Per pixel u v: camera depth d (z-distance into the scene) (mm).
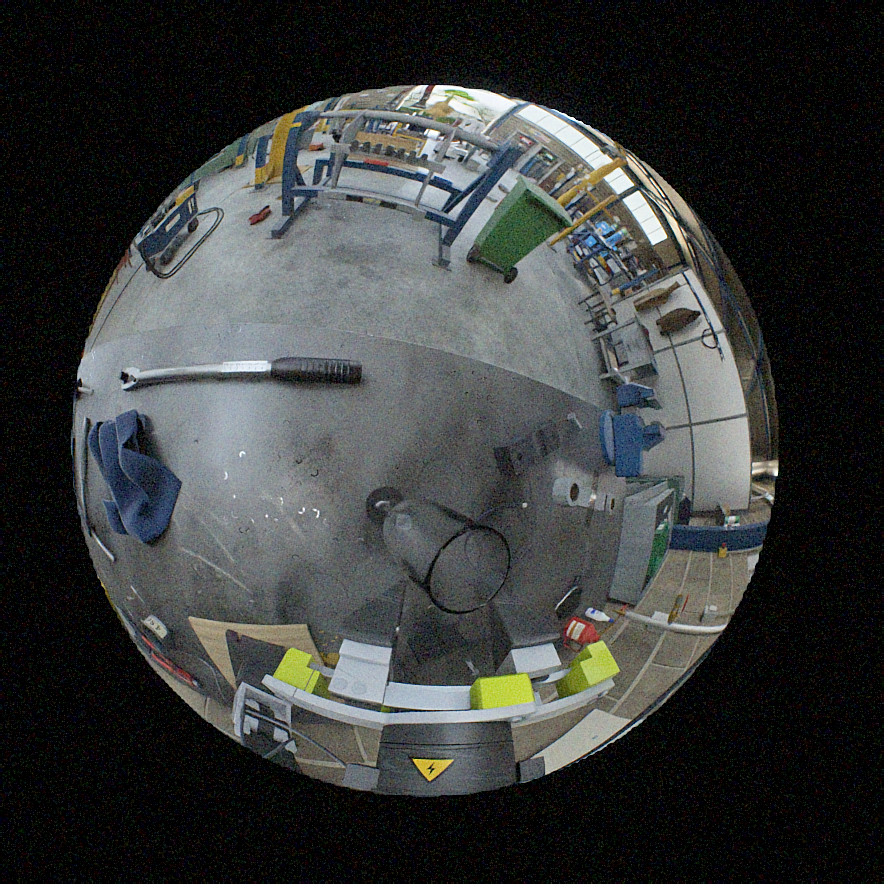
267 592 218
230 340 231
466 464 355
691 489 1330
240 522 220
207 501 203
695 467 1311
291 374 241
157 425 171
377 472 301
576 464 480
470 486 354
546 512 421
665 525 595
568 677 52
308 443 270
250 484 233
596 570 512
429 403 341
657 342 1755
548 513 423
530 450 360
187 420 198
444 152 548
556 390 475
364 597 270
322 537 262
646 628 347
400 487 311
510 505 372
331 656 231
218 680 116
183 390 196
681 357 1440
